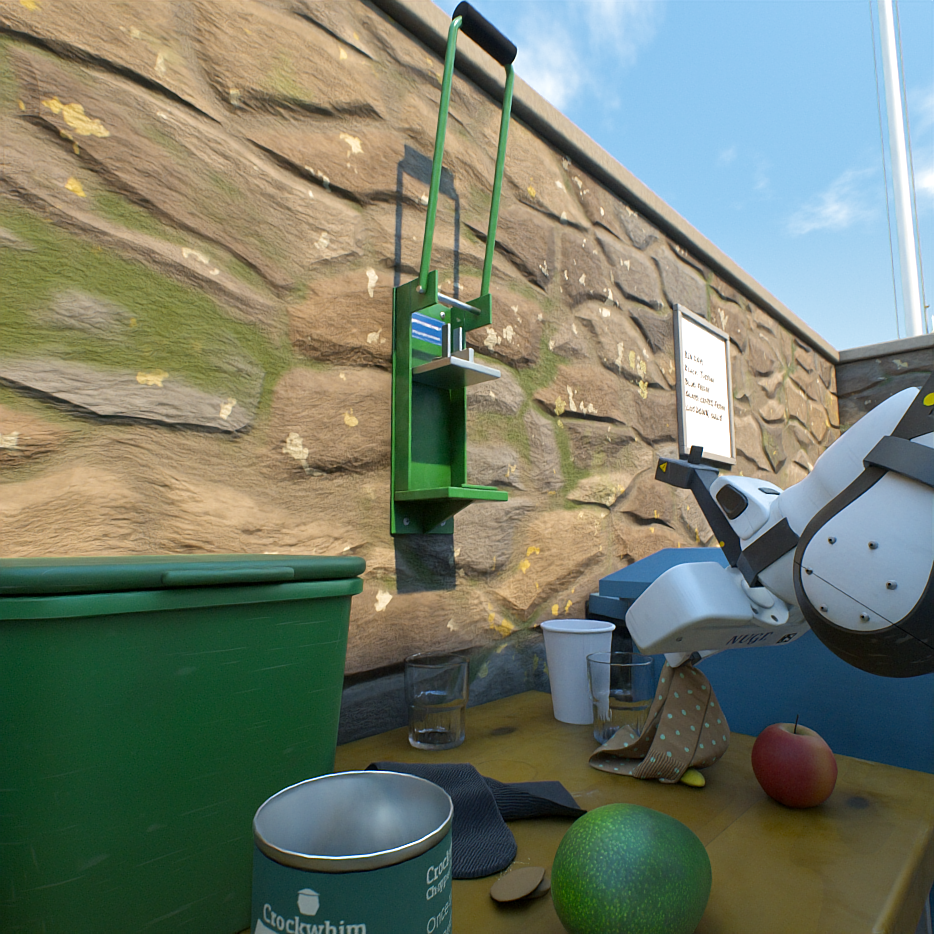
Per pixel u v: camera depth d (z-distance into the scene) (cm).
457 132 86.3
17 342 46.9
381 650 69.3
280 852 20.2
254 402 60.6
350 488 68.1
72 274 50.0
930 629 30.0
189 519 55.1
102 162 52.3
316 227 67.7
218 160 60.0
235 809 32.8
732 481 51.8
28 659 26.8
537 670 89.3
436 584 76.3
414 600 73.5
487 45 74.4
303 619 36.0
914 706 61.8
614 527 108.2
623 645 107.2
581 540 100.4
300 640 35.8
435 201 70.6
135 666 29.4
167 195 56.1
